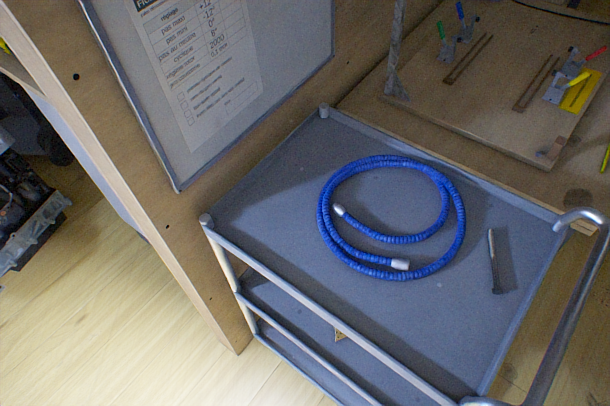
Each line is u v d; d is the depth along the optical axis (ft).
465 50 4.157
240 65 2.589
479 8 4.557
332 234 2.782
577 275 5.492
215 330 4.614
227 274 3.446
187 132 2.493
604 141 3.494
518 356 4.941
